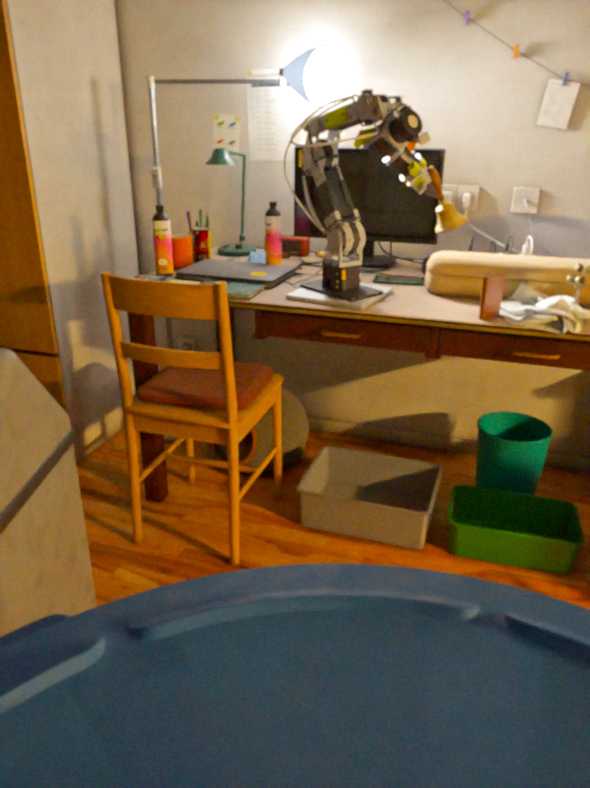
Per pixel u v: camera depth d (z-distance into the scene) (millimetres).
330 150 1664
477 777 344
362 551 1902
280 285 1865
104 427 2528
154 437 2037
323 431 2633
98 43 2192
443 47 1995
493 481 2073
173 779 343
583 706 386
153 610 461
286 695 393
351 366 2499
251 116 2261
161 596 474
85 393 2379
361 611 460
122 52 2323
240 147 2315
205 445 2519
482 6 1923
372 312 1606
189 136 2360
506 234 2140
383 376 2472
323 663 416
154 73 2314
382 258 2165
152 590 481
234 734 368
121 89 2350
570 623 450
